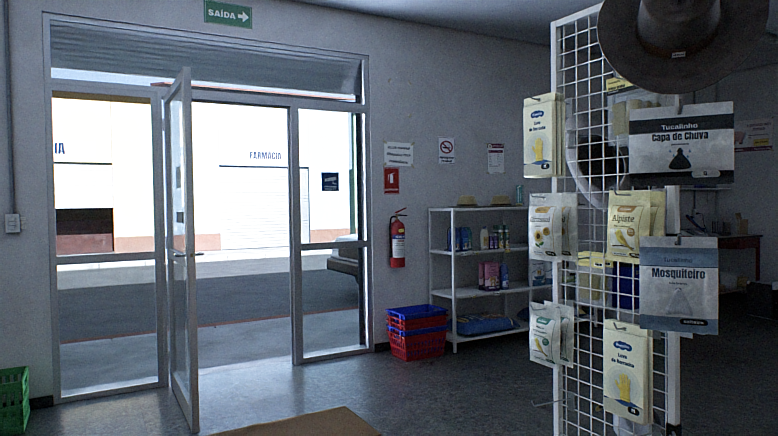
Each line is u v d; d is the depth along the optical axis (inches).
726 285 260.19
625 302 225.66
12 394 135.96
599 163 74.57
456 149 201.67
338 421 126.94
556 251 64.03
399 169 189.82
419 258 194.43
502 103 212.14
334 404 138.35
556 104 63.41
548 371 162.48
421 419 127.95
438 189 198.00
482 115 207.40
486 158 208.67
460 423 125.30
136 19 148.42
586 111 65.45
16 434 122.45
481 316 195.09
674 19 44.97
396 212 184.75
